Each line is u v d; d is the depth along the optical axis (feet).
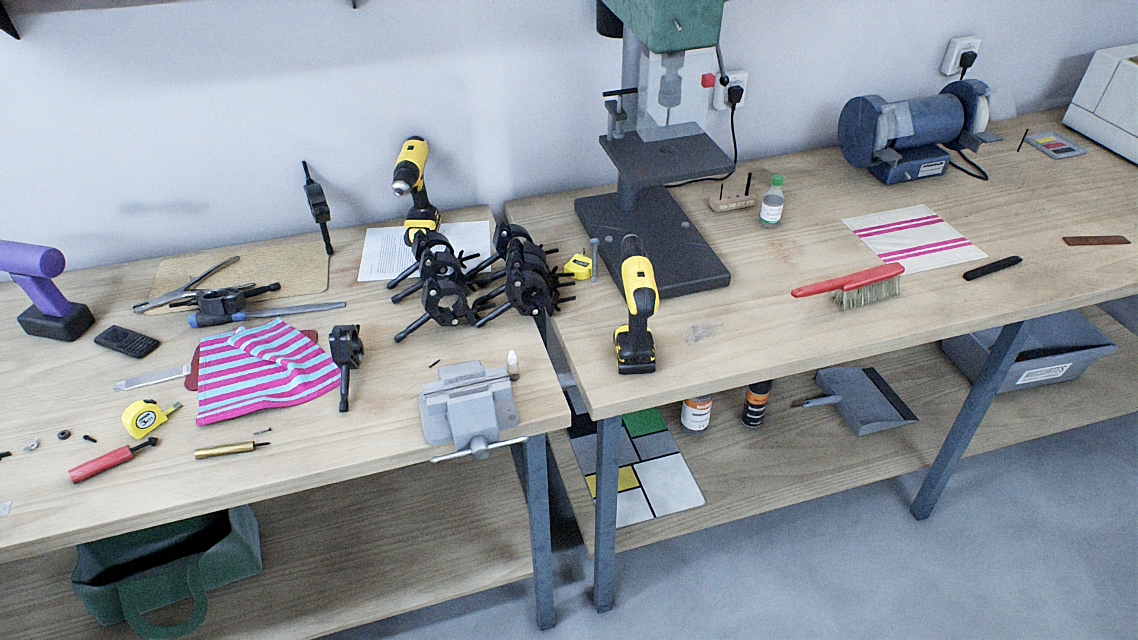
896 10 6.106
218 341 4.842
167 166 5.191
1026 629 6.396
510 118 5.708
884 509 7.304
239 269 5.442
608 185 6.325
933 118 6.019
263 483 4.006
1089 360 7.526
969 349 7.652
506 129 5.758
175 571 5.891
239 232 5.663
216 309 4.846
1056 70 7.044
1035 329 8.258
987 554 6.931
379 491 6.798
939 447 7.137
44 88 4.672
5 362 4.736
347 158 5.532
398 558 6.280
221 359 4.715
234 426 4.313
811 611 6.517
